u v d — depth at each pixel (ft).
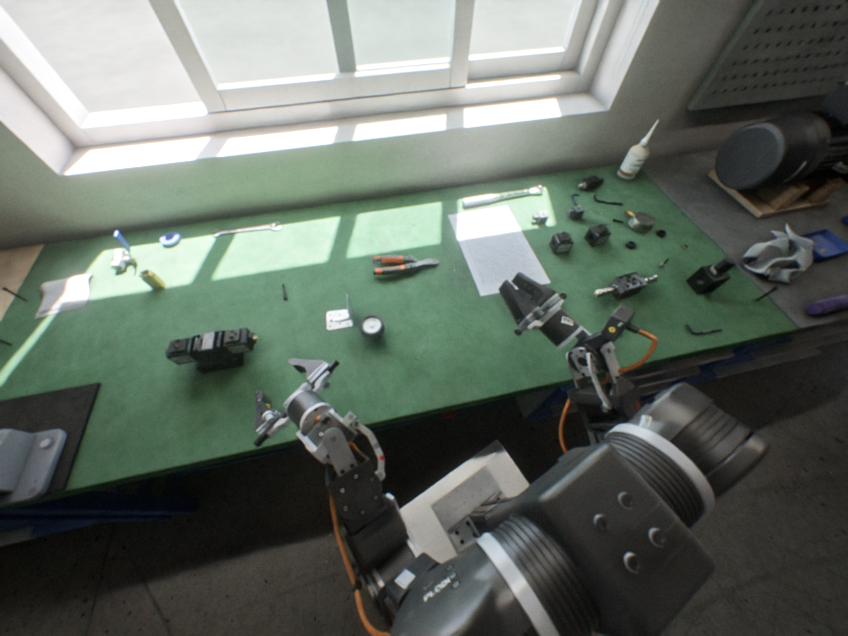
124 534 4.179
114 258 2.918
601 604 0.805
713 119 3.725
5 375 2.421
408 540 1.522
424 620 0.818
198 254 3.088
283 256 3.073
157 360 2.486
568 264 3.015
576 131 3.470
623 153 3.853
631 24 2.912
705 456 1.009
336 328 2.636
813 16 2.924
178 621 3.727
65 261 3.041
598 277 2.929
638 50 2.920
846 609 3.777
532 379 2.399
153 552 4.077
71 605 3.803
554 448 4.743
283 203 3.430
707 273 2.698
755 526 4.220
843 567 3.989
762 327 2.641
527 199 3.527
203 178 3.032
